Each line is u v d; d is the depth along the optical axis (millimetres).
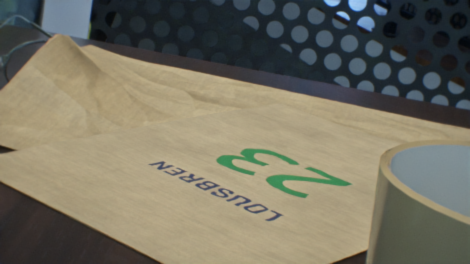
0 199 524
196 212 547
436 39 5223
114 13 7521
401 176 352
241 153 640
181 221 533
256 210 562
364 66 5178
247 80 814
